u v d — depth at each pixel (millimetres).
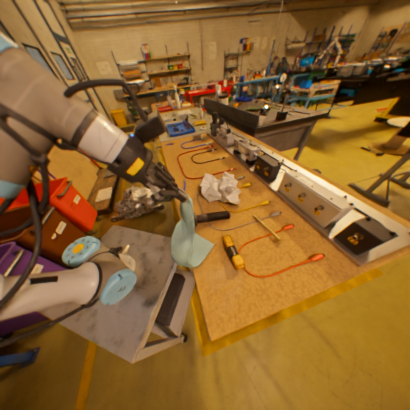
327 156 2289
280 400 694
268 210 452
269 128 1013
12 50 128
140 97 5351
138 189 1702
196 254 363
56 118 155
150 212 1759
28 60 136
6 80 128
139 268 522
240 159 692
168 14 4241
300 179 408
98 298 302
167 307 754
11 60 126
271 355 803
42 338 964
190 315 973
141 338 381
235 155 728
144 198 1598
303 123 1110
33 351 911
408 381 696
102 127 181
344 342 811
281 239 351
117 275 321
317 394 696
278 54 5756
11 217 1073
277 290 293
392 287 971
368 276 1032
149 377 790
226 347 844
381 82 1950
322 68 4052
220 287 307
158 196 240
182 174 667
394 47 5495
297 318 906
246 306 278
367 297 946
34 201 186
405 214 1373
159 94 5011
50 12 3095
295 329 870
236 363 795
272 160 518
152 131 196
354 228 302
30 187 189
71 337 952
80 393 773
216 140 907
